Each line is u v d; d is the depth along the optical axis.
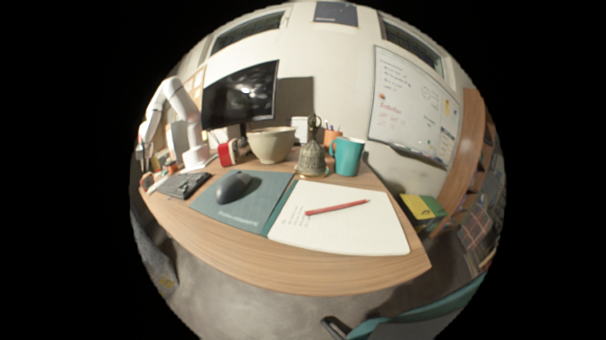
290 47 0.297
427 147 0.586
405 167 0.719
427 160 0.661
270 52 0.304
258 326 0.277
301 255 0.123
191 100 0.148
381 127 0.567
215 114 0.366
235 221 0.147
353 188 0.241
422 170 0.717
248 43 0.207
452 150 0.536
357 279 0.098
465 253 0.442
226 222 0.141
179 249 0.459
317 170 0.276
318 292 0.086
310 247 0.127
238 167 0.320
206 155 0.359
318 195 0.212
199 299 0.231
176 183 0.178
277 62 0.271
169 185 0.163
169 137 0.243
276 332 0.272
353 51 0.306
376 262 0.114
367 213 0.179
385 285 0.086
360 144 0.252
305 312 0.430
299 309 0.444
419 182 0.784
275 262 0.111
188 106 0.149
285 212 0.170
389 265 0.108
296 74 0.423
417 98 0.401
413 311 0.062
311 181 0.269
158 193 0.139
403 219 0.176
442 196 0.764
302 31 0.209
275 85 0.338
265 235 0.132
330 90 0.483
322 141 0.660
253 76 0.297
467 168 0.404
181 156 0.385
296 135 0.530
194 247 0.089
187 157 0.281
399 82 0.372
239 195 0.196
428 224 0.674
